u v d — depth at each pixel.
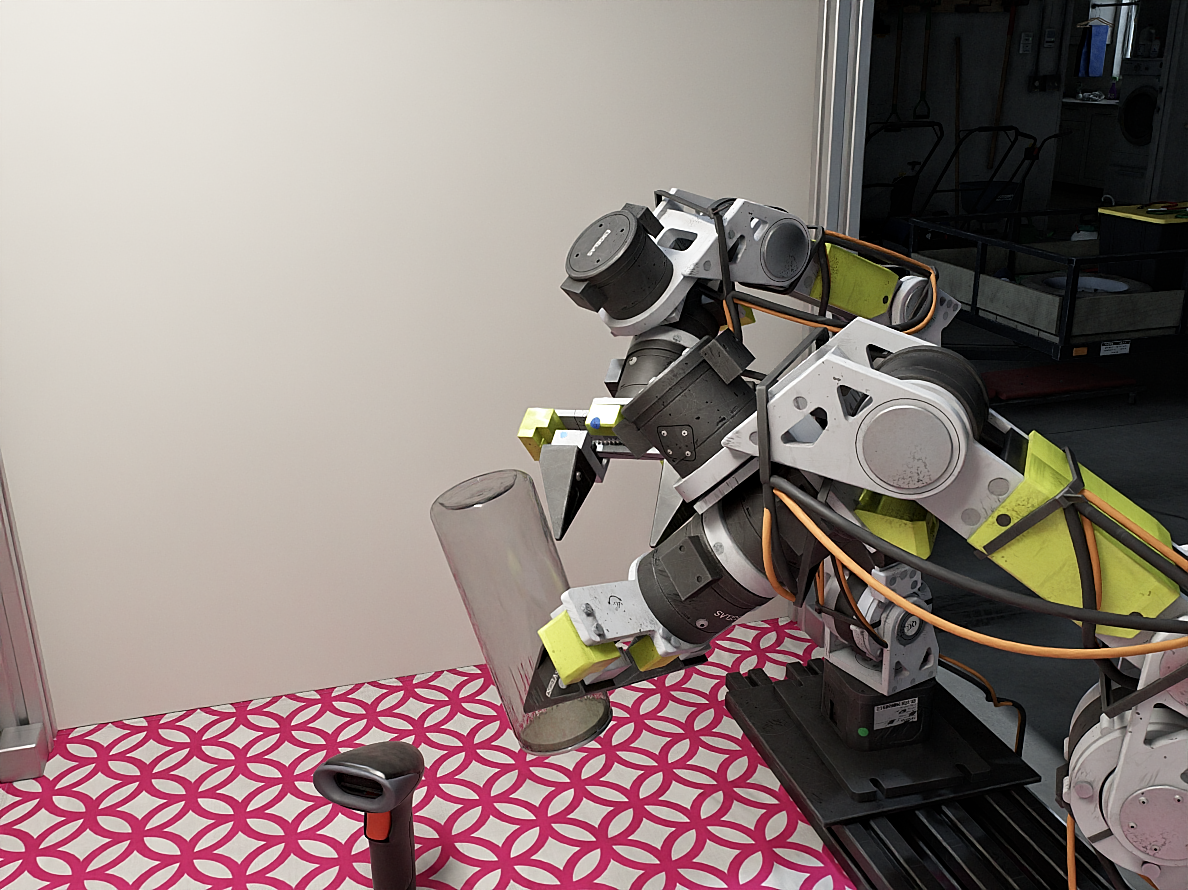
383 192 1.043
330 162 1.021
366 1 0.986
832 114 1.097
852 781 0.939
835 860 0.929
